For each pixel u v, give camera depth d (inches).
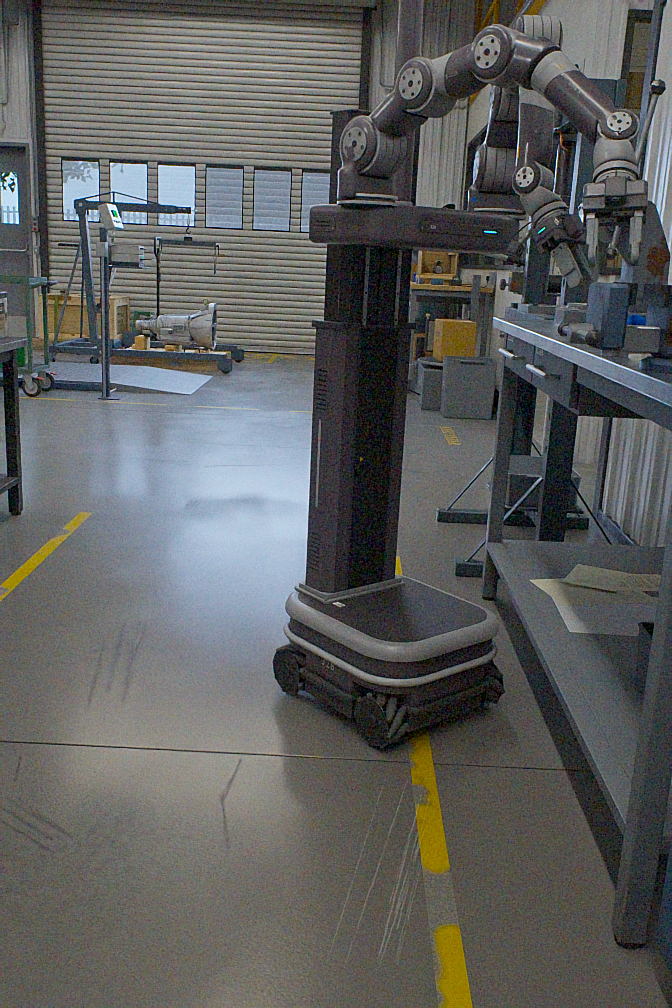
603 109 58.34
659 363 56.06
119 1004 52.71
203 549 135.31
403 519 156.64
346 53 393.22
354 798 74.17
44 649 98.89
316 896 62.49
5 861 64.48
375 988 54.80
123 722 84.36
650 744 55.26
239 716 86.52
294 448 211.45
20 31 395.57
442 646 81.13
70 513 150.40
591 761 66.71
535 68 60.67
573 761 81.46
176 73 396.56
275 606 114.44
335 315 83.09
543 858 67.75
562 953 58.37
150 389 284.37
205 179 406.89
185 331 352.82
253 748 80.99
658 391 52.24
